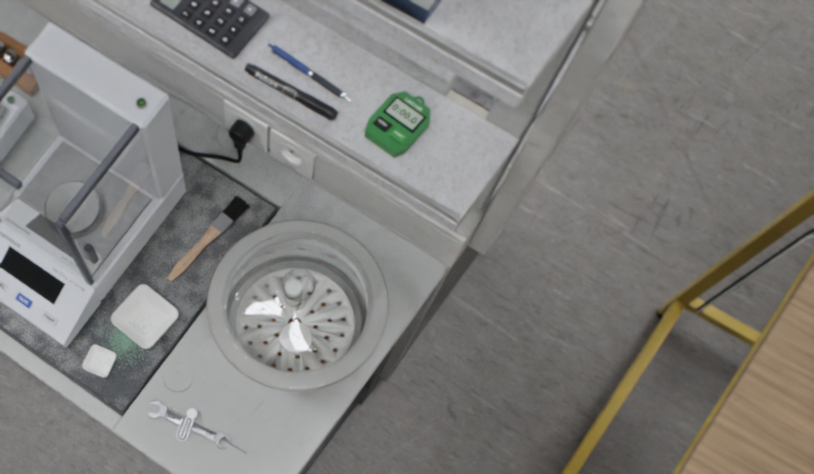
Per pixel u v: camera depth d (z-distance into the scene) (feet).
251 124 4.943
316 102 3.968
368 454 7.972
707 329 7.900
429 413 7.989
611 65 8.423
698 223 8.078
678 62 8.369
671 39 8.416
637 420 7.813
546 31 2.932
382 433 7.995
